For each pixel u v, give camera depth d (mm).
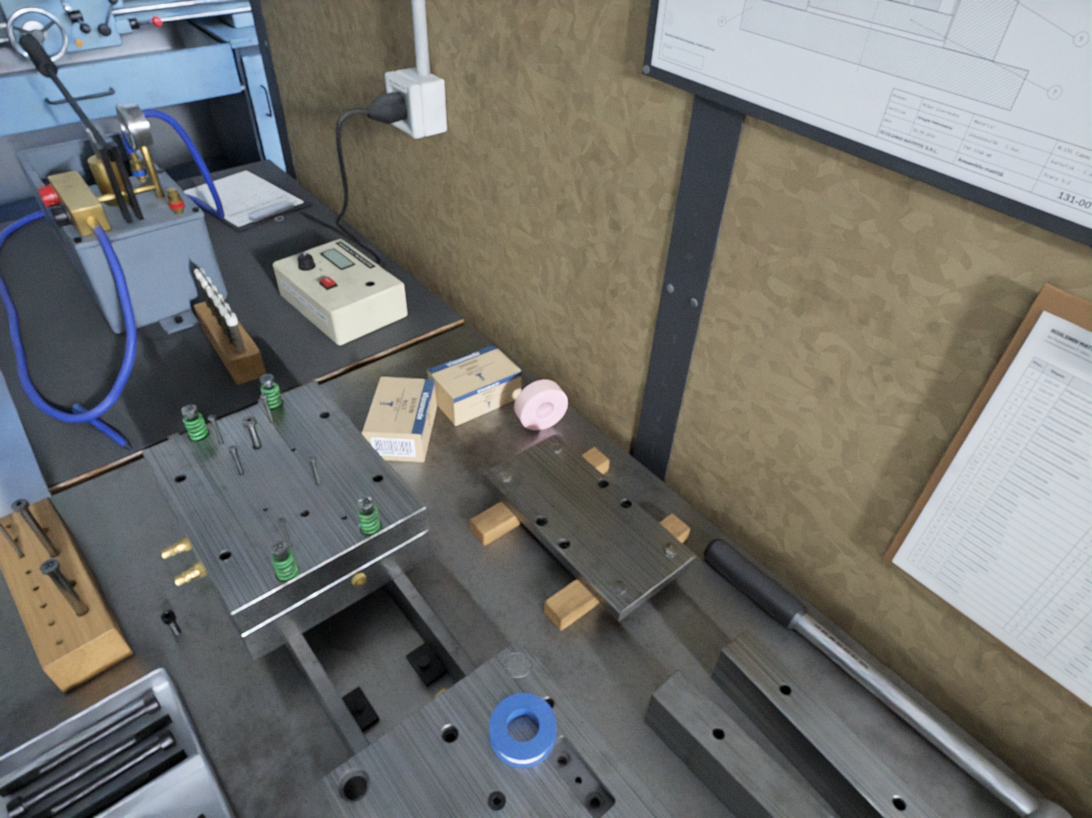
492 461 936
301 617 673
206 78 2393
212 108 2912
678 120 700
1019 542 589
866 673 705
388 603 772
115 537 823
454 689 604
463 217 1100
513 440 966
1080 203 463
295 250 1316
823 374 687
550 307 1012
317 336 1123
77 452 920
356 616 759
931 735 666
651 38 677
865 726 691
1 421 2080
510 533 849
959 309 559
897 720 697
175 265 1102
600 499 843
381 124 1187
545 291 1006
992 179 498
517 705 580
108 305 1071
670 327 828
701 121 676
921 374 607
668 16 652
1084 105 441
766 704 658
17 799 598
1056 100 451
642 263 824
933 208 543
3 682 691
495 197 1008
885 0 505
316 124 1398
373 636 742
